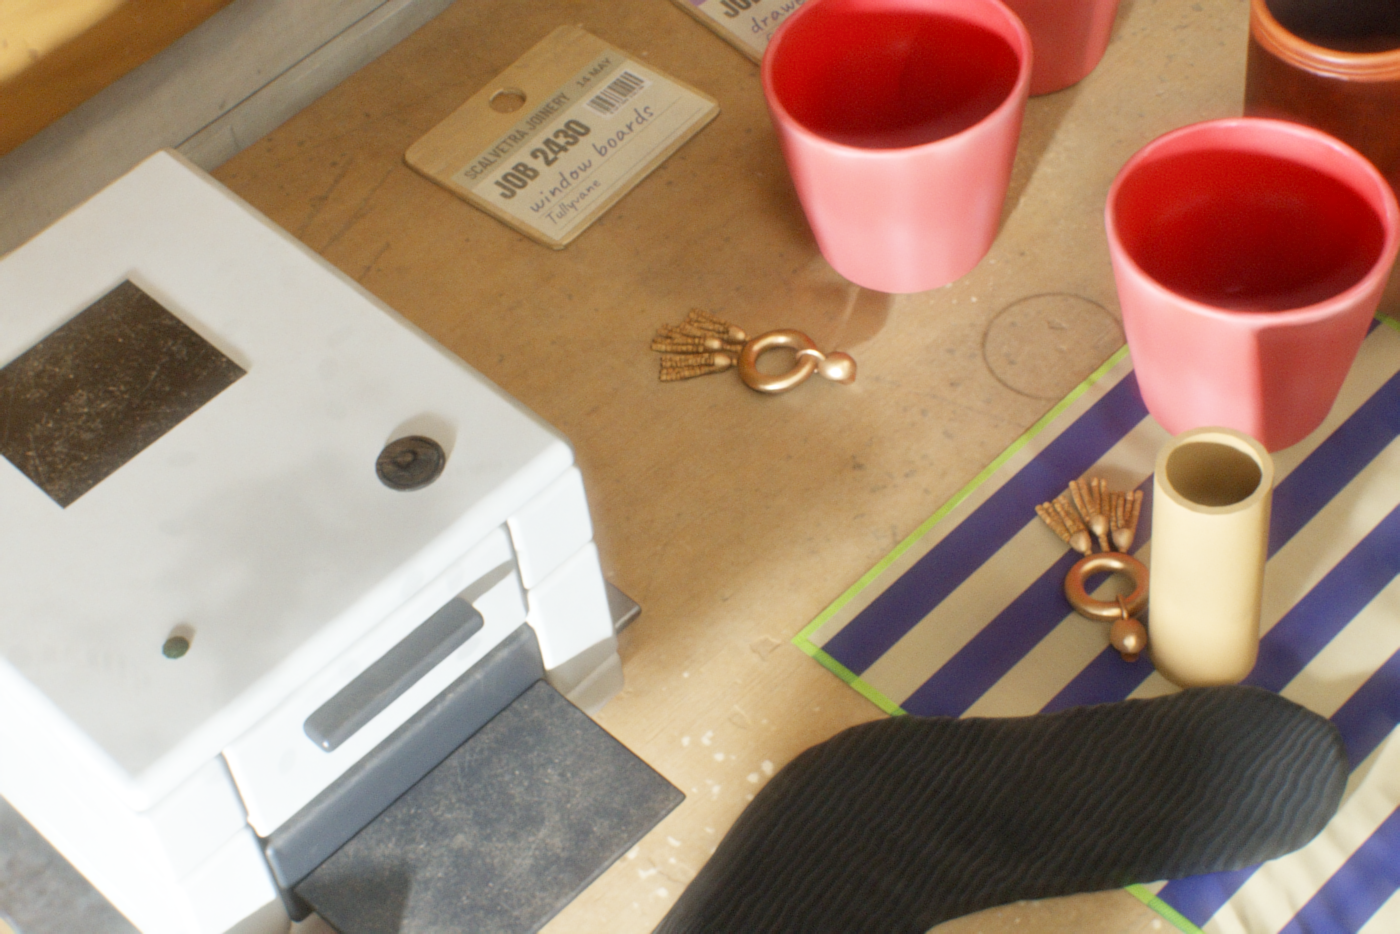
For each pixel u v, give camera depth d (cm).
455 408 92.7
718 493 108.7
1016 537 105.6
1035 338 112.3
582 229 118.4
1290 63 107.6
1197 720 98.4
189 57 122.1
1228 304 110.8
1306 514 104.9
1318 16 114.3
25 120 110.4
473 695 94.7
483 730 95.9
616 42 126.5
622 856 92.3
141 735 85.3
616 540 107.7
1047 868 95.6
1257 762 97.5
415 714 93.6
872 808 98.0
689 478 109.3
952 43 113.8
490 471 90.7
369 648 88.8
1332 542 103.9
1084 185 117.6
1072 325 112.5
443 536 89.2
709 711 102.0
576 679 99.1
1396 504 104.8
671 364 113.0
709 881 96.8
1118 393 109.7
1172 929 94.2
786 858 97.1
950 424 109.8
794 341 112.4
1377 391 108.5
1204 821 96.1
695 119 122.1
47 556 90.3
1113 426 108.7
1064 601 103.4
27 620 88.7
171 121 123.3
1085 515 105.2
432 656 89.2
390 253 119.2
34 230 120.7
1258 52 109.3
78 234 100.0
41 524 91.2
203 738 85.2
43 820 98.6
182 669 86.8
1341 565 103.2
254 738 86.8
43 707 86.5
